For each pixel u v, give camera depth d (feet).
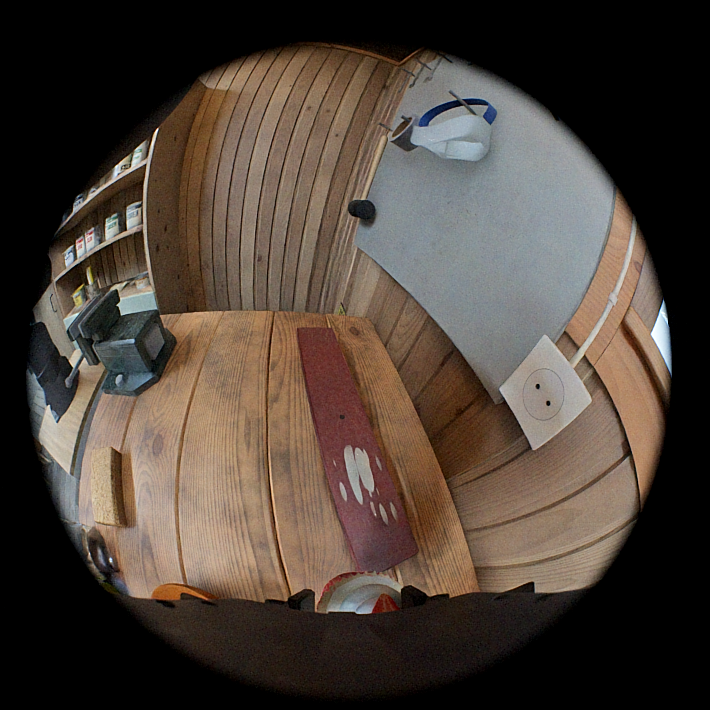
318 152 1.594
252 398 0.856
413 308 1.186
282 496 0.607
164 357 0.757
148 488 0.372
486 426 0.679
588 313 0.219
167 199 1.044
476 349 0.681
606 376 0.167
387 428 0.954
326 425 0.814
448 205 0.674
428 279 0.933
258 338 1.144
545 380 0.373
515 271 0.452
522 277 0.430
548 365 0.362
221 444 0.657
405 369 1.293
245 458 0.659
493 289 0.566
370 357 1.307
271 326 1.269
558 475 0.304
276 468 0.677
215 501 0.494
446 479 0.868
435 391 1.014
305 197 2.177
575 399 0.261
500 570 0.347
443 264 0.810
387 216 1.258
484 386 0.647
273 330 1.238
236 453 0.658
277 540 0.510
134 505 0.277
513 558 0.325
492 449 0.631
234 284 2.943
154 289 1.597
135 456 0.414
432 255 0.874
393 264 1.254
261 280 3.079
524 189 0.263
